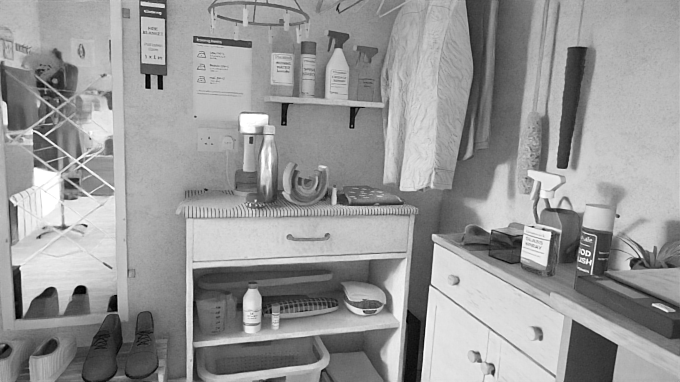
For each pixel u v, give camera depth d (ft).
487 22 4.893
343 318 5.572
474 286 4.216
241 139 5.820
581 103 4.407
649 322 2.060
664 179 3.636
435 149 4.720
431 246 6.925
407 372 5.736
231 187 5.883
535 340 3.380
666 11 3.622
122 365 5.120
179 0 5.345
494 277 3.940
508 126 5.417
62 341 4.945
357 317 5.620
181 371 6.087
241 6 5.559
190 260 4.646
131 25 5.240
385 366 5.976
